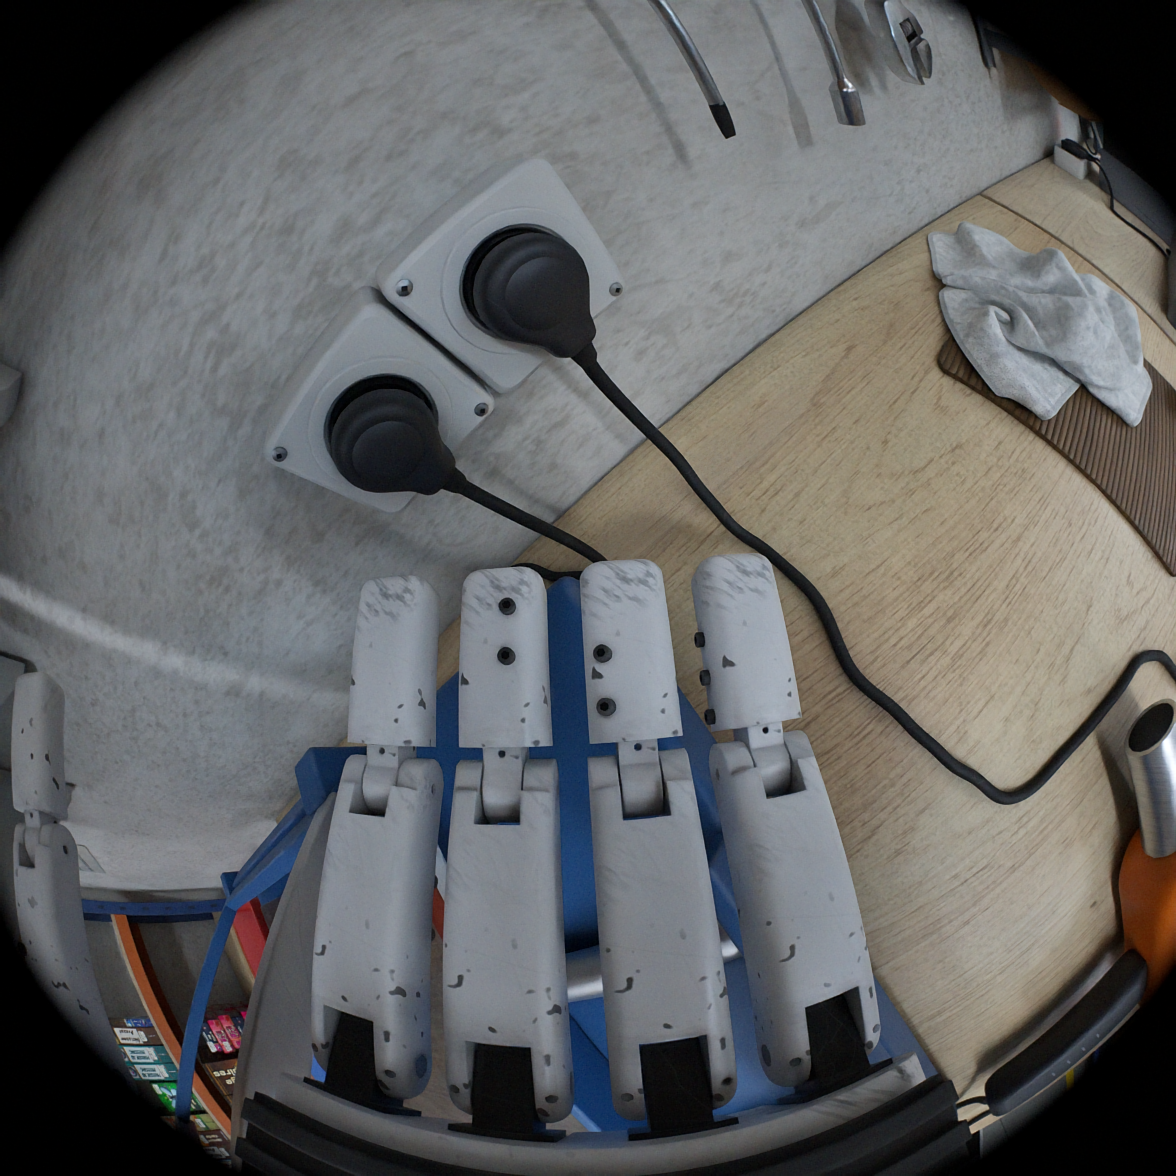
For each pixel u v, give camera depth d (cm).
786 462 20.4
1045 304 9.7
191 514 12.2
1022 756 11.1
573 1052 9.6
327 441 11.5
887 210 16.1
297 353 11.0
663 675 5.7
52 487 5.4
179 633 15.3
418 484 13.1
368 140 6.1
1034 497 12.9
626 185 11.7
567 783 14.6
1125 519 9.0
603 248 11.0
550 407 20.1
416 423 11.3
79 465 6.3
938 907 10.9
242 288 7.7
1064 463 11.8
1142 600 7.8
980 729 12.7
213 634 17.2
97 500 7.8
